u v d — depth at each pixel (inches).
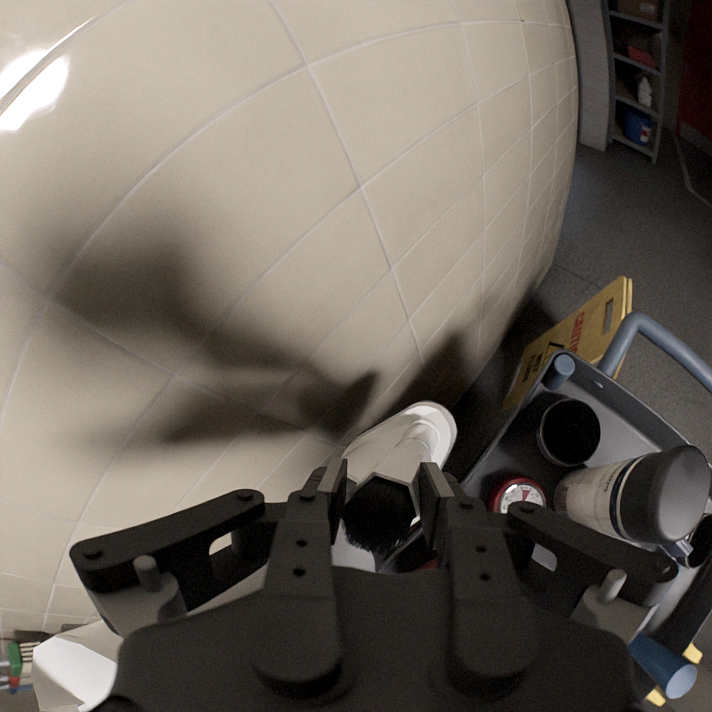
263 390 10.68
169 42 2.73
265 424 11.86
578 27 22.18
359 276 11.05
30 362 4.04
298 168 6.85
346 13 4.34
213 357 8.28
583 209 48.37
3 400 3.50
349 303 11.52
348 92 6.24
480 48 7.57
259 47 4.06
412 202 10.76
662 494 3.03
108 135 3.31
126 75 2.68
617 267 39.95
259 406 10.99
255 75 4.53
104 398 6.11
